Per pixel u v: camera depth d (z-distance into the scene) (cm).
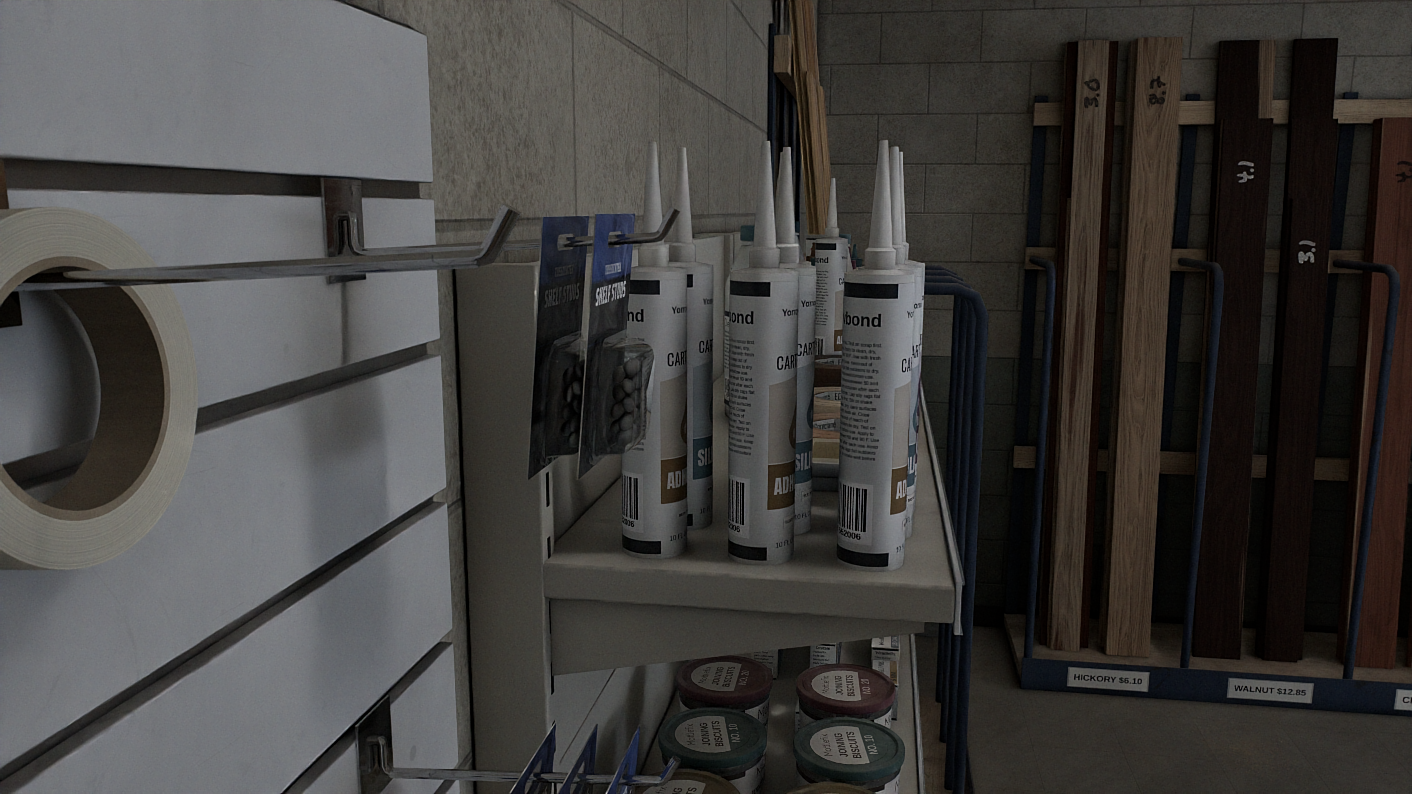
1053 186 437.4
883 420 74.9
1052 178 436.9
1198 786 344.0
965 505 311.4
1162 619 462.4
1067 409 425.0
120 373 37.0
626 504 79.9
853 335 74.7
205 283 44.9
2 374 34.7
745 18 223.2
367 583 60.2
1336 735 378.0
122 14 39.5
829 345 164.4
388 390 62.0
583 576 78.2
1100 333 424.8
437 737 70.7
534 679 80.3
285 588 51.9
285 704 52.1
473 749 82.7
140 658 41.7
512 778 60.2
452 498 77.0
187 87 43.3
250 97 47.6
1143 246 414.0
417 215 65.1
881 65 439.3
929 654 445.4
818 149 283.2
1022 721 387.3
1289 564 419.2
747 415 76.5
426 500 70.1
